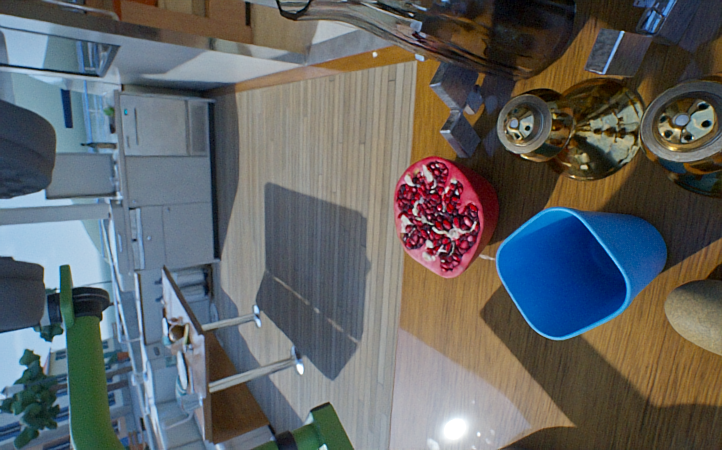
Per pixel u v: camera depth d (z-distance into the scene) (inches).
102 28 68.34
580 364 11.65
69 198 151.76
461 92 12.83
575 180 11.24
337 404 95.48
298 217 103.39
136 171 144.30
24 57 137.23
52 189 150.36
